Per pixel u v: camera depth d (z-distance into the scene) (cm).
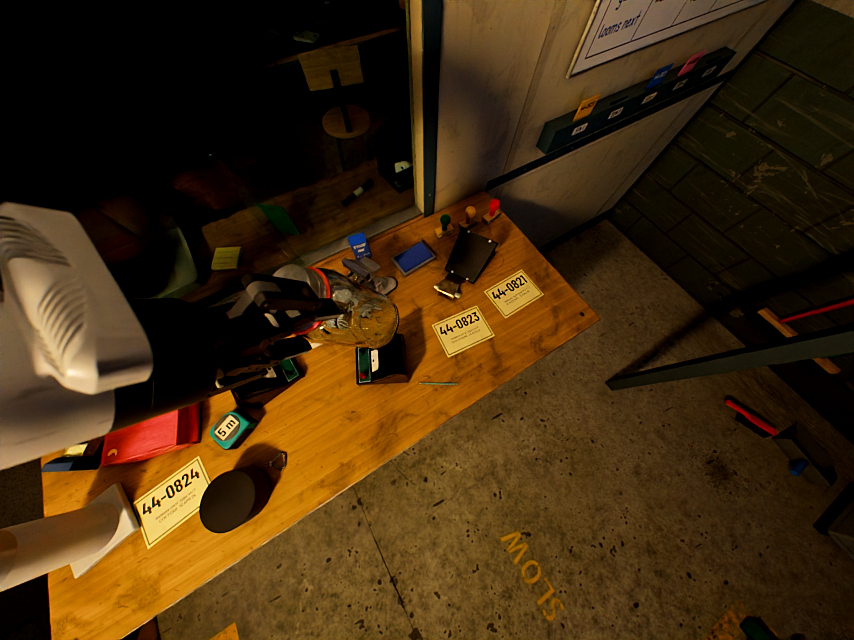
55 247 10.0
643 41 72.2
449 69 52.5
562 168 108.3
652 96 90.6
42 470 52.6
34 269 9.3
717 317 172.8
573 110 82.5
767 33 106.1
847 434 146.2
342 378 65.5
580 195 142.1
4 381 9.6
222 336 17.1
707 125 134.8
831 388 142.7
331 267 77.7
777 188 125.2
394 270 77.6
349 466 58.2
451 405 63.4
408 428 61.3
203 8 165.2
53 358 9.2
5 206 9.9
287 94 221.1
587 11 58.0
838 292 124.7
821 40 99.0
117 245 148.3
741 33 97.2
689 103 121.0
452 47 49.6
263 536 53.3
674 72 91.3
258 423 61.3
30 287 9.1
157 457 58.4
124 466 57.7
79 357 8.7
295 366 64.5
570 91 75.1
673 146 150.2
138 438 54.3
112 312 9.9
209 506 50.2
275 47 155.7
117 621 48.3
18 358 10.0
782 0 93.9
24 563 40.2
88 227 136.1
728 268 155.6
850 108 100.6
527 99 69.0
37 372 10.2
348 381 65.2
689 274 174.7
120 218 160.2
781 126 115.9
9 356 9.8
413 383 65.3
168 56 173.0
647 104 93.4
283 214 73.8
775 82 111.8
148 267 76.4
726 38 94.7
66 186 134.9
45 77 155.7
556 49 61.7
